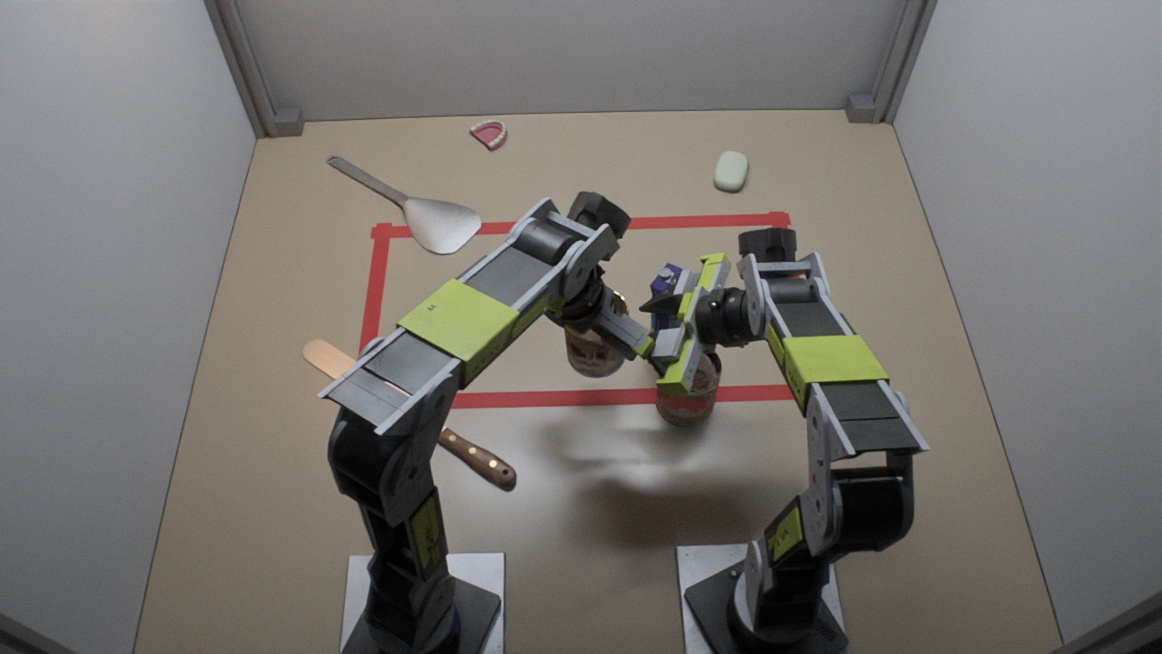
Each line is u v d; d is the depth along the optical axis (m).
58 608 0.819
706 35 1.360
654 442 1.125
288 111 1.443
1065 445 0.967
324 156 1.430
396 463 0.638
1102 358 0.892
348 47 1.355
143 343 1.033
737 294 0.914
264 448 1.120
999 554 1.030
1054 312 0.987
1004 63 1.077
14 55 0.771
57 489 0.832
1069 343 0.956
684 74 1.425
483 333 0.682
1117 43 0.838
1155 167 0.791
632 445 1.122
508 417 1.146
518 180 1.395
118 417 0.965
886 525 0.620
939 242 1.305
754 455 1.113
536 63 1.398
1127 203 0.839
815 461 0.649
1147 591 0.811
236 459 1.110
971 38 1.164
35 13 0.803
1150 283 0.807
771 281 0.823
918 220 1.346
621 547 1.043
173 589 1.009
